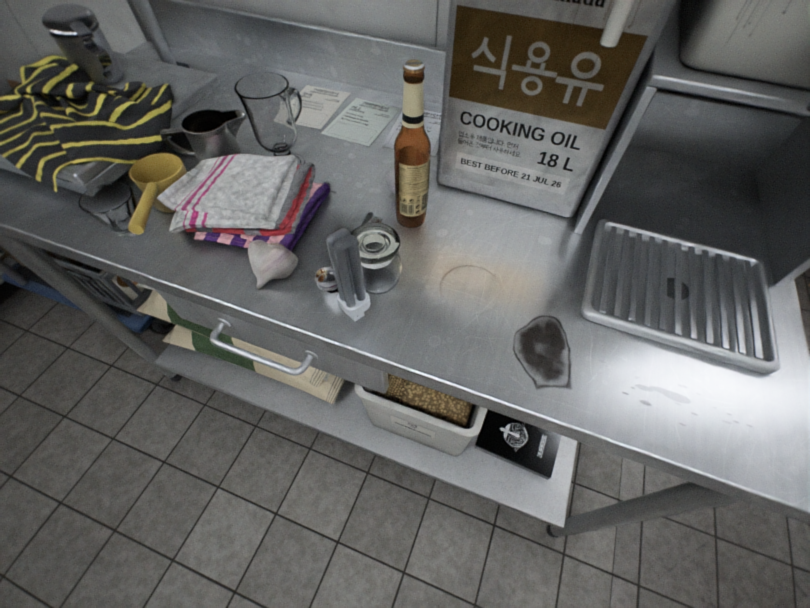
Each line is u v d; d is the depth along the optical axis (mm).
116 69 706
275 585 1049
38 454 1227
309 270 561
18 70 1256
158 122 644
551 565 1084
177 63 807
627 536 1126
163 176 634
